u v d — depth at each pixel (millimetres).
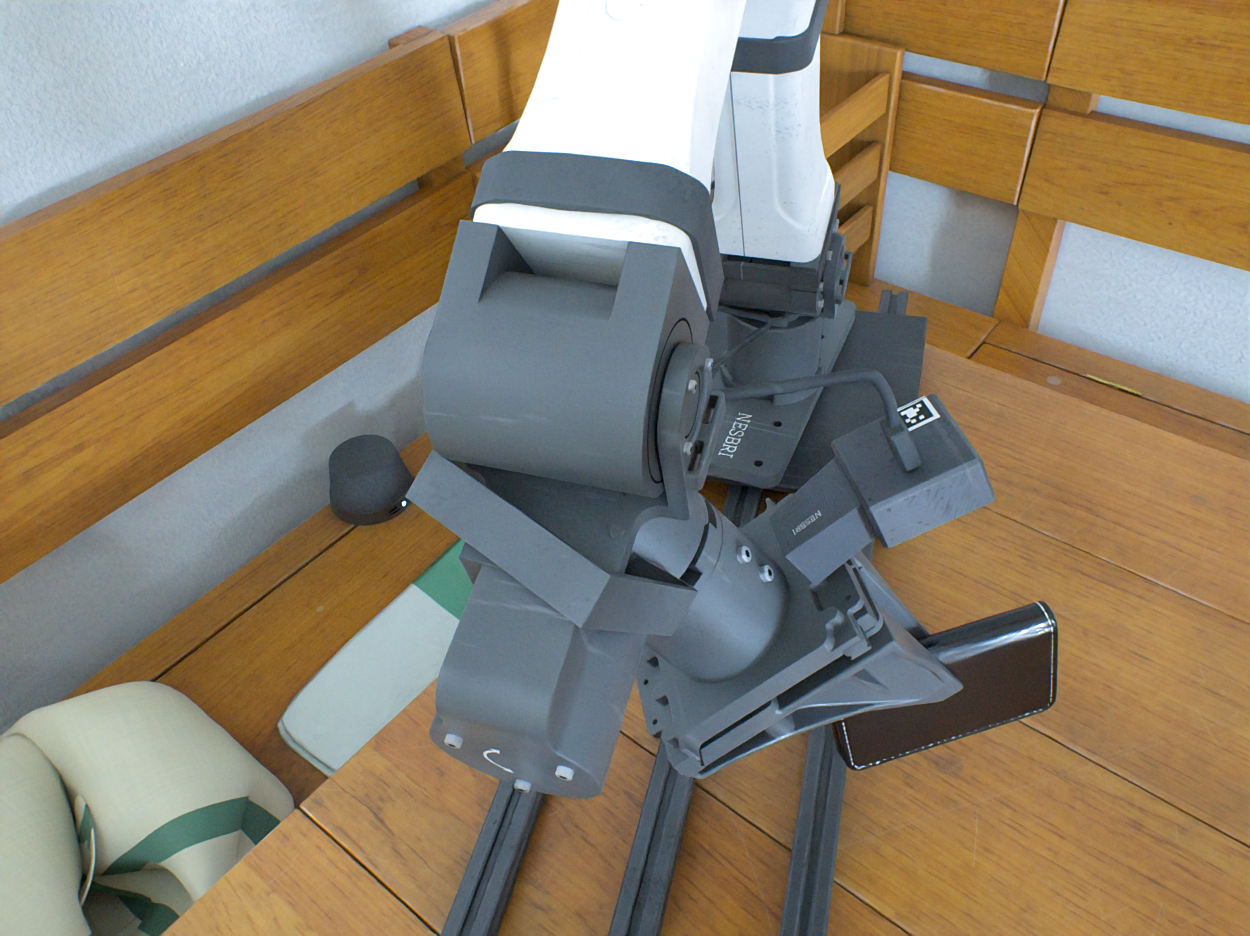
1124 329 1261
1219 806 526
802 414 699
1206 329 1200
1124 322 1256
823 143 1126
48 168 832
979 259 1331
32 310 811
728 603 383
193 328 932
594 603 305
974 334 1281
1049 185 1165
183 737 800
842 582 403
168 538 1058
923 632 461
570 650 308
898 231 1383
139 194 843
